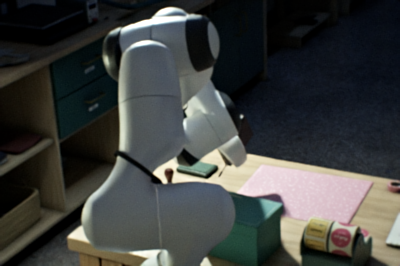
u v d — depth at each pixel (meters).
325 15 6.719
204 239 1.381
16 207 3.681
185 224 1.364
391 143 4.662
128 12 4.309
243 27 5.254
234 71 5.235
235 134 1.892
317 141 4.737
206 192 1.383
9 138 3.767
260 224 1.837
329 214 2.083
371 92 5.389
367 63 5.906
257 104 5.299
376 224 2.027
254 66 5.493
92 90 3.917
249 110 5.214
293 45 6.317
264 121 5.041
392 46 6.224
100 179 4.210
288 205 2.135
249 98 5.402
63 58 3.684
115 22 4.005
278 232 1.934
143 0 4.502
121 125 1.426
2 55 3.608
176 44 1.496
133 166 1.379
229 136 1.884
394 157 4.497
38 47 3.699
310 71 5.814
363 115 5.049
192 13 4.517
